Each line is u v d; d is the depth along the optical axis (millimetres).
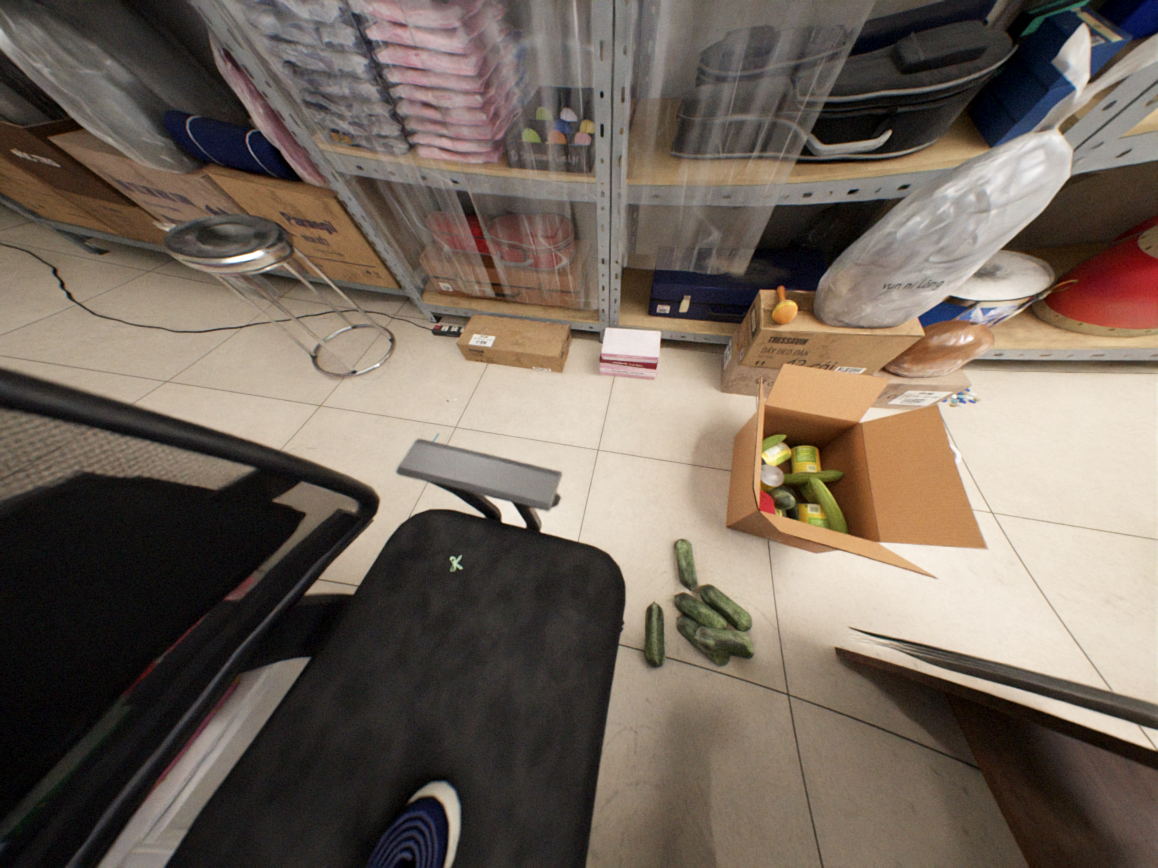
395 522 1000
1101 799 625
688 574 836
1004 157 635
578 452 1103
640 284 1392
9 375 253
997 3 945
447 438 1155
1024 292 1016
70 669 308
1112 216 1256
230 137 1111
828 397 859
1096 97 790
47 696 307
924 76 709
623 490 1022
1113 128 721
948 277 752
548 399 1231
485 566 510
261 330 1481
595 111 753
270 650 475
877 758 714
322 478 385
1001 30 964
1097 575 881
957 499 651
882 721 739
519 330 1294
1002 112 758
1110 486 988
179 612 347
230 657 400
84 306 1542
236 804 408
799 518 868
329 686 447
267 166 1132
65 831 339
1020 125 727
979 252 713
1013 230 693
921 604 843
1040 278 1039
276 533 400
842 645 800
